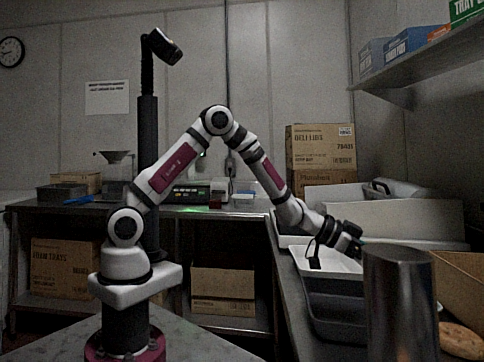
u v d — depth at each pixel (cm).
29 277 255.5
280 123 254.6
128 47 287.7
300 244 119.8
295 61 255.2
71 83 297.9
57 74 301.8
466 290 68.7
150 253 76.4
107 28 293.5
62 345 74.9
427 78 135.6
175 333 79.0
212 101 267.7
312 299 83.7
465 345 60.6
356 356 62.0
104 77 290.9
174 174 70.1
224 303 202.6
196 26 275.0
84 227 285.6
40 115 302.9
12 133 308.4
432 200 114.0
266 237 251.3
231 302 201.8
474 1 78.9
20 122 307.3
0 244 226.9
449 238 112.1
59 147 296.1
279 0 261.1
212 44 270.9
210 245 260.4
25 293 236.6
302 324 73.1
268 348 207.7
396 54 121.7
